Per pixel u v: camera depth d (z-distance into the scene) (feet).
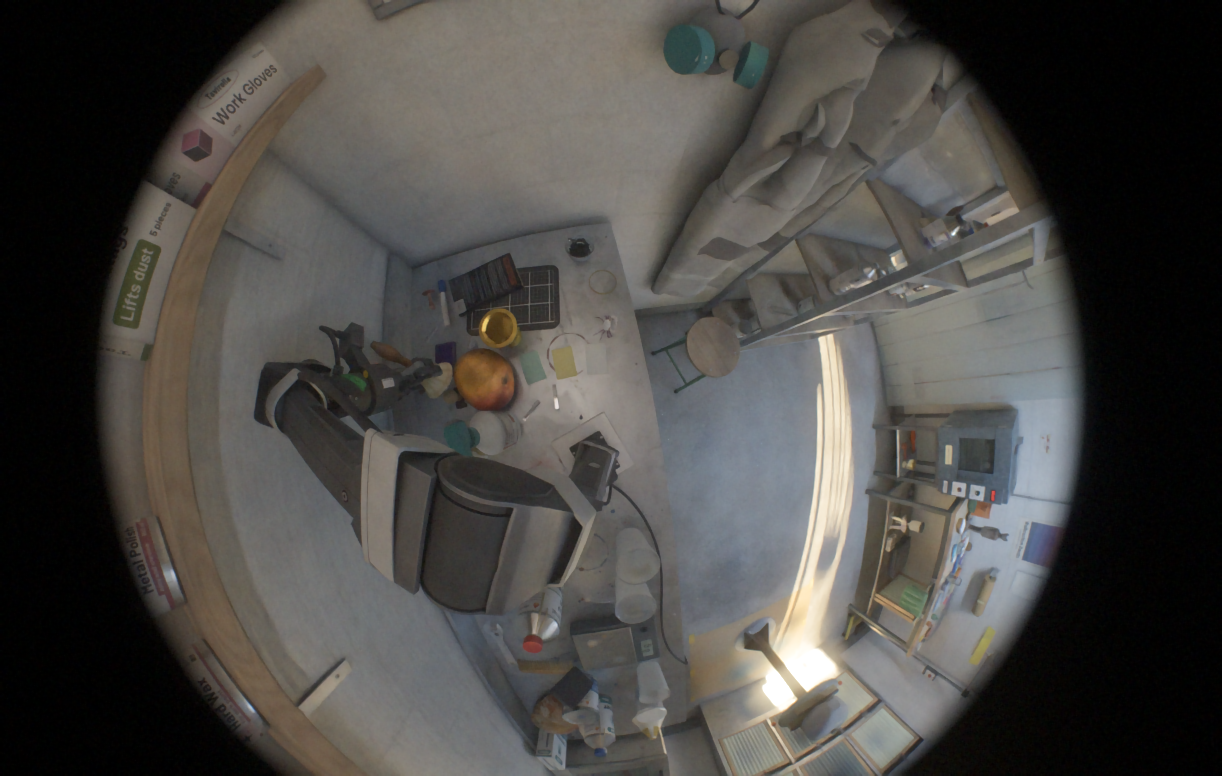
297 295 0.758
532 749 1.146
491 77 0.602
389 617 0.877
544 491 0.424
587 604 1.648
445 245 1.769
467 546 0.313
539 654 1.584
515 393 1.773
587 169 1.346
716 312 4.517
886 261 2.172
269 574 0.375
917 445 3.954
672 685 1.554
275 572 0.405
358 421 0.323
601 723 1.169
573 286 1.844
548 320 1.807
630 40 0.497
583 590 1.659
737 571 4.480
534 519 0.362
